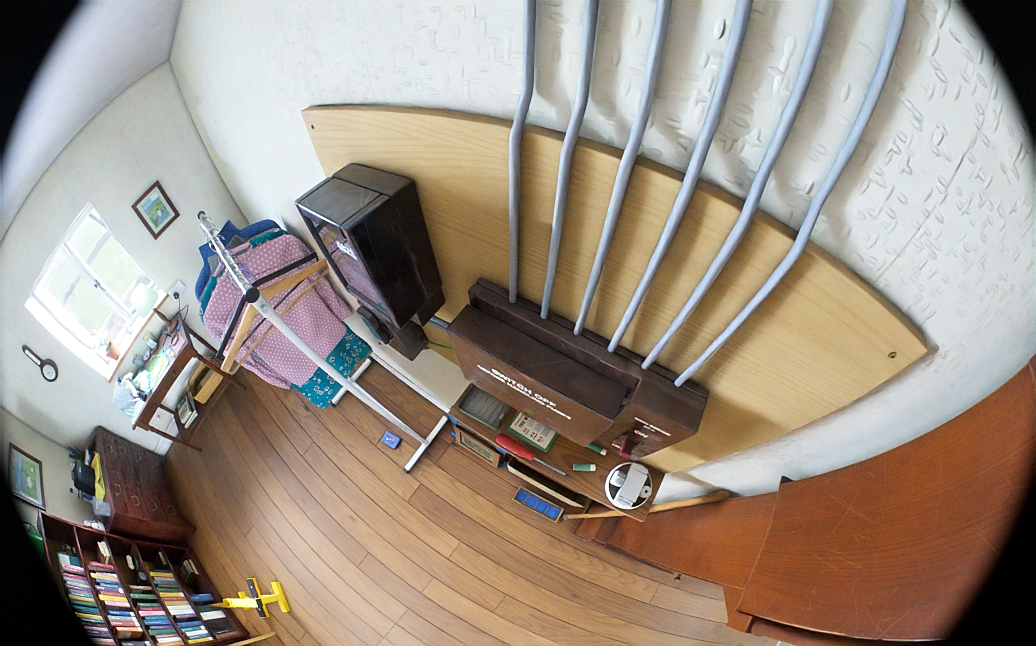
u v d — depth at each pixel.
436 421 1.855
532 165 0.235
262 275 0.781
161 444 1.322
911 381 0.131
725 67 0.112
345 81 0.276
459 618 1.132
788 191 0.146
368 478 1.607
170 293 1.294
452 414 0.699
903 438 0.159
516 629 1.101
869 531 0.119
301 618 0.942
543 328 0.364
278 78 0.323
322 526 1.379
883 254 0.114
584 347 0.349
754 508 0.421
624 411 0.337
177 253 1.281
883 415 0.175
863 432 0.208
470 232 0.350
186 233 1.303
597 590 1.240
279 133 0.464
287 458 1.609
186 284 1.432
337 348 1.367
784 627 0.134
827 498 0.218
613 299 0.302
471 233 0.350
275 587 1.010
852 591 0.085
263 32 0.242
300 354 1.087
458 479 1.647
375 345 1.652
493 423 0.684
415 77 0.236
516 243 0.307
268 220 0.916
